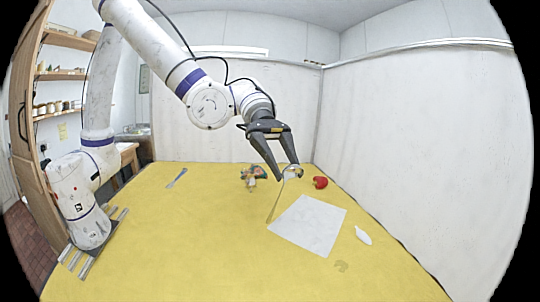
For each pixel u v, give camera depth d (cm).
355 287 27.4
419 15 54.6
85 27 40.1
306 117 114.4
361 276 30.5
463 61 12.7
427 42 23.5
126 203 51.2
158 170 88.6
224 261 37.8
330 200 73.3
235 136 109.5
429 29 52.2
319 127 114.8
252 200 71.0
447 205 23.1
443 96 24.8
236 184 84.4
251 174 77.0
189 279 29.2
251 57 92.5
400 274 26.0
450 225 19.5
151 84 84.7
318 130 116.3
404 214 40.6
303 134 118.1
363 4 99.8
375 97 59.3
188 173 90.6
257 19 168.9
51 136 37.2
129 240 34.2
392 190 49.6
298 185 88.0
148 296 19.6
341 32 186.1
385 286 24.2
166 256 34.3
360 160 71.6
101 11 12.2
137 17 18.3
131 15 17.2
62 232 18.0
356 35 155.9
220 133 107.0
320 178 82.6
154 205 55.9
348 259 38.0
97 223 27.1
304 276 33.9
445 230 20.9
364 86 65.6
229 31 169.1
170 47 24.3
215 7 146.3
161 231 43.4
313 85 107.9
